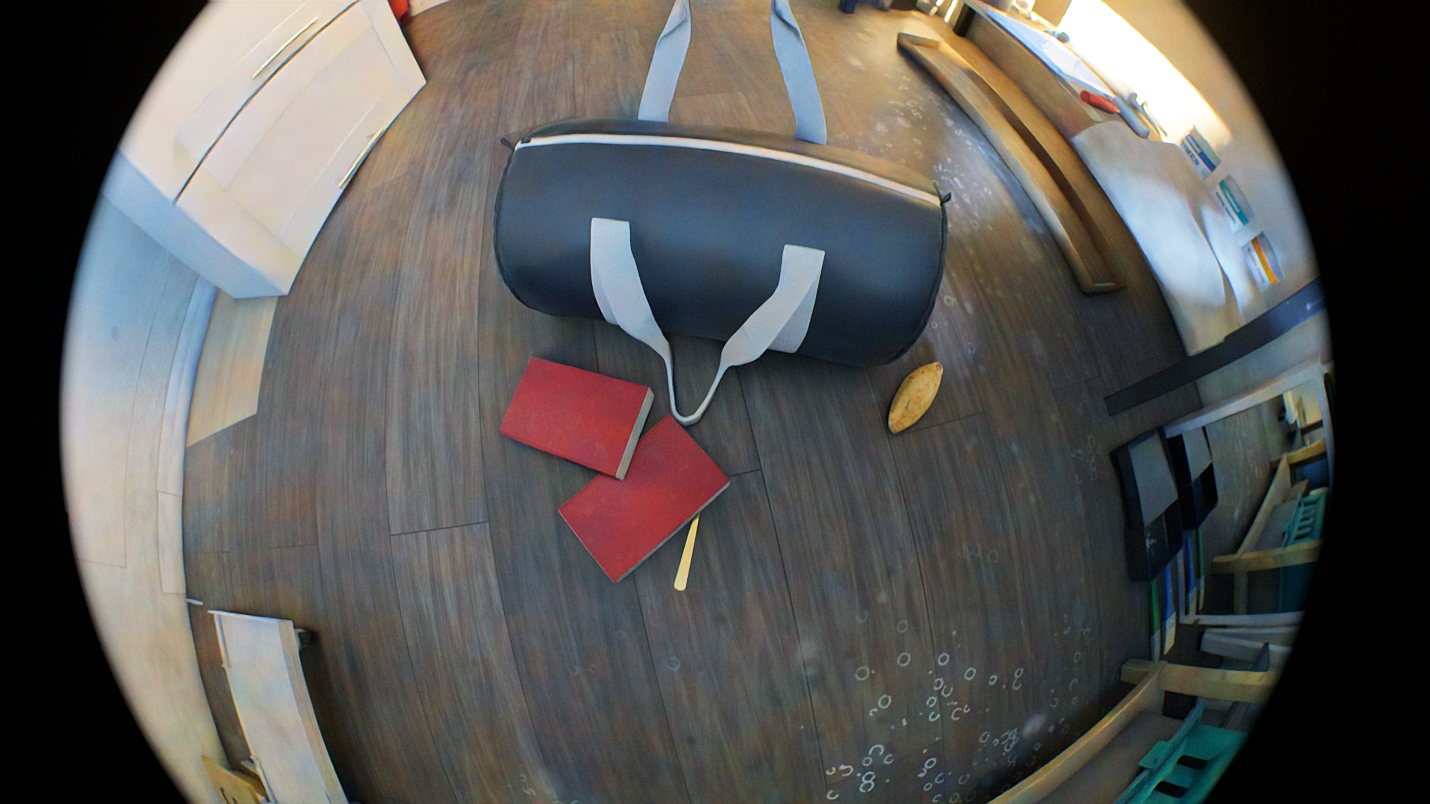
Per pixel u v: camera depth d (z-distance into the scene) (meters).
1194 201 0.309
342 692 0.410
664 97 0.362
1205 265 0.267
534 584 0.475
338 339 0.573
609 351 0.557
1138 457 0.472
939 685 0.431
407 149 0.711
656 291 0.410
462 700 0.426
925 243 0.341
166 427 0.447
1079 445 0.518
